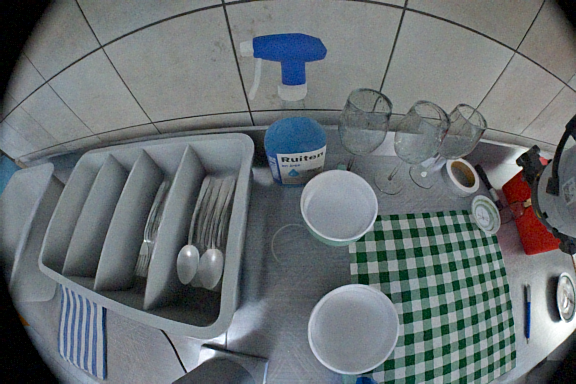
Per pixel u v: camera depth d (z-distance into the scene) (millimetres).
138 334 225
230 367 192
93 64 199
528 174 158
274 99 330
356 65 267
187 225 312
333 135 370
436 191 376
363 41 231
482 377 172
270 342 243
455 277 281
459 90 280
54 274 172
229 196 333
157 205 330
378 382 203
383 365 217
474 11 153
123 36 180
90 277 242
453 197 368
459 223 335
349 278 295
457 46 208
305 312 269
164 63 240
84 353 169
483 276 275
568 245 92
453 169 407
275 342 243
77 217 294
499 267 279
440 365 204
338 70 277
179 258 253
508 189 351
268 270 303
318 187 328
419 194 373
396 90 303
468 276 279
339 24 211
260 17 201
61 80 195
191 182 330
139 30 181
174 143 318
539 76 196
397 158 421
